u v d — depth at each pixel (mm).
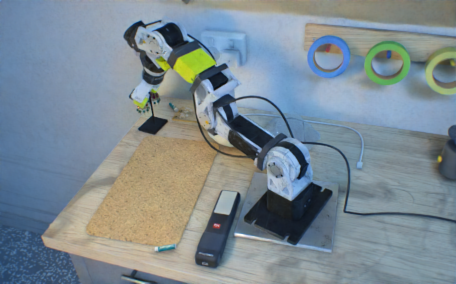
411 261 899
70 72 1532
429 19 1072
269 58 1267
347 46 1121
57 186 1945
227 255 933
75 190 1922
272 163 918
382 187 1068
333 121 1287
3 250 2138
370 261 904
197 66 972
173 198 1065
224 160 1173
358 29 1124
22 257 2101
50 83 1593
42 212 2106
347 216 1002
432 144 1184
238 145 981
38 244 2160
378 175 1101
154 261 930
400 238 946
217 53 1268
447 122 1213
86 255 986
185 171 1140
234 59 1229
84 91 1564
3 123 1807
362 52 1154
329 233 955
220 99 989
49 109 1674
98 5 1340
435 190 1051
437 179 1080
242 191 1079
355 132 1241
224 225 958
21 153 1887
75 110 1634
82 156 1775
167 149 1214
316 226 972
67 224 1023
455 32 1070
